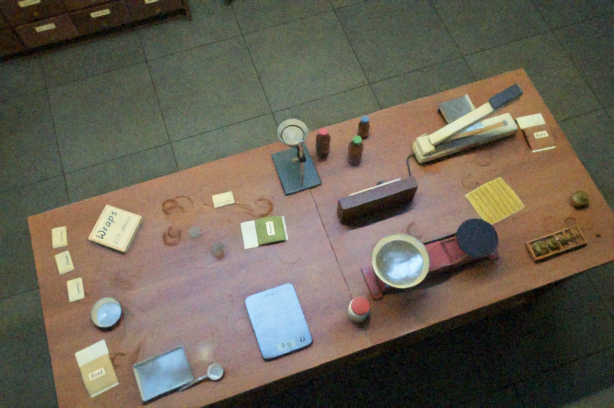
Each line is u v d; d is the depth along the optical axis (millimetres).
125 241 1931
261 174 2066
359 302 1766
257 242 1958
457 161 2084
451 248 1895
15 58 3297
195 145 3100
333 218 1995
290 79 3274
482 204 2013
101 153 3083
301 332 1817
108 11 3156
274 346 1799
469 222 1842
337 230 1977
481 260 1931
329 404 2558
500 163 2081
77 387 1768
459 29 3416
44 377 2609
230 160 2090
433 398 2567
